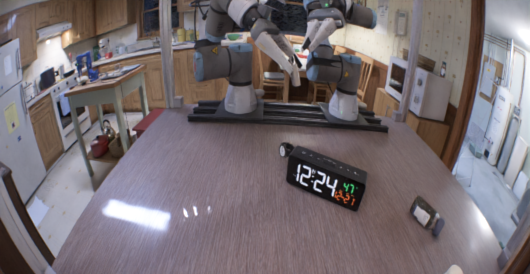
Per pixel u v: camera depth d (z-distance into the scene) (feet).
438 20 3.248
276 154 1.862
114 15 8.069
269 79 9.267
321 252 1.056
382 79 6.719
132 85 4.891
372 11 1.616
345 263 0.982
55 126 5.346
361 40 8.230
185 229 1.140
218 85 9.260
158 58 8.567
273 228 1.202
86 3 6.677
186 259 0.974
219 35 1.570
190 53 8.577
